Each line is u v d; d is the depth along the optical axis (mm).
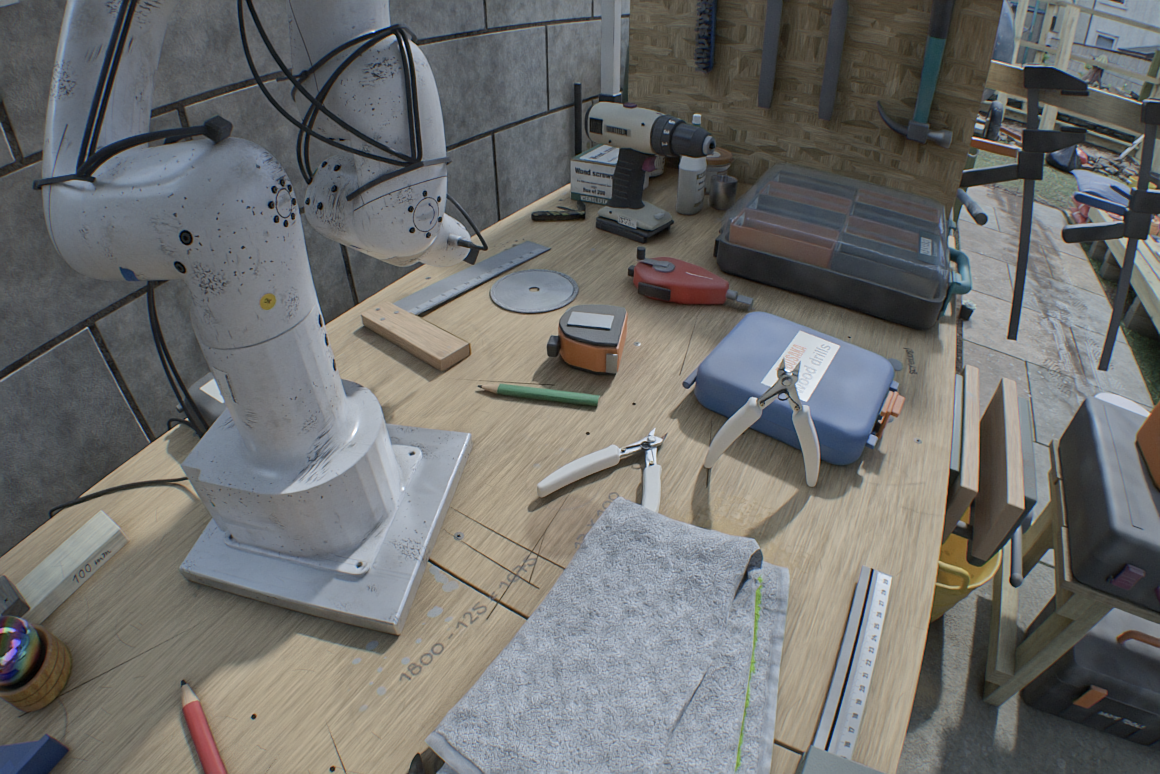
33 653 288
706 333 647
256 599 377
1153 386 1899
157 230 255
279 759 292
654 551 374
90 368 651
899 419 527
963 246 2952
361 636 364
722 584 350
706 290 681
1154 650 869
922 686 1086
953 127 792
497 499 462
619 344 570
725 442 459
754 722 306
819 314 680
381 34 345
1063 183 4348
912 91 799
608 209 852
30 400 584
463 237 536
